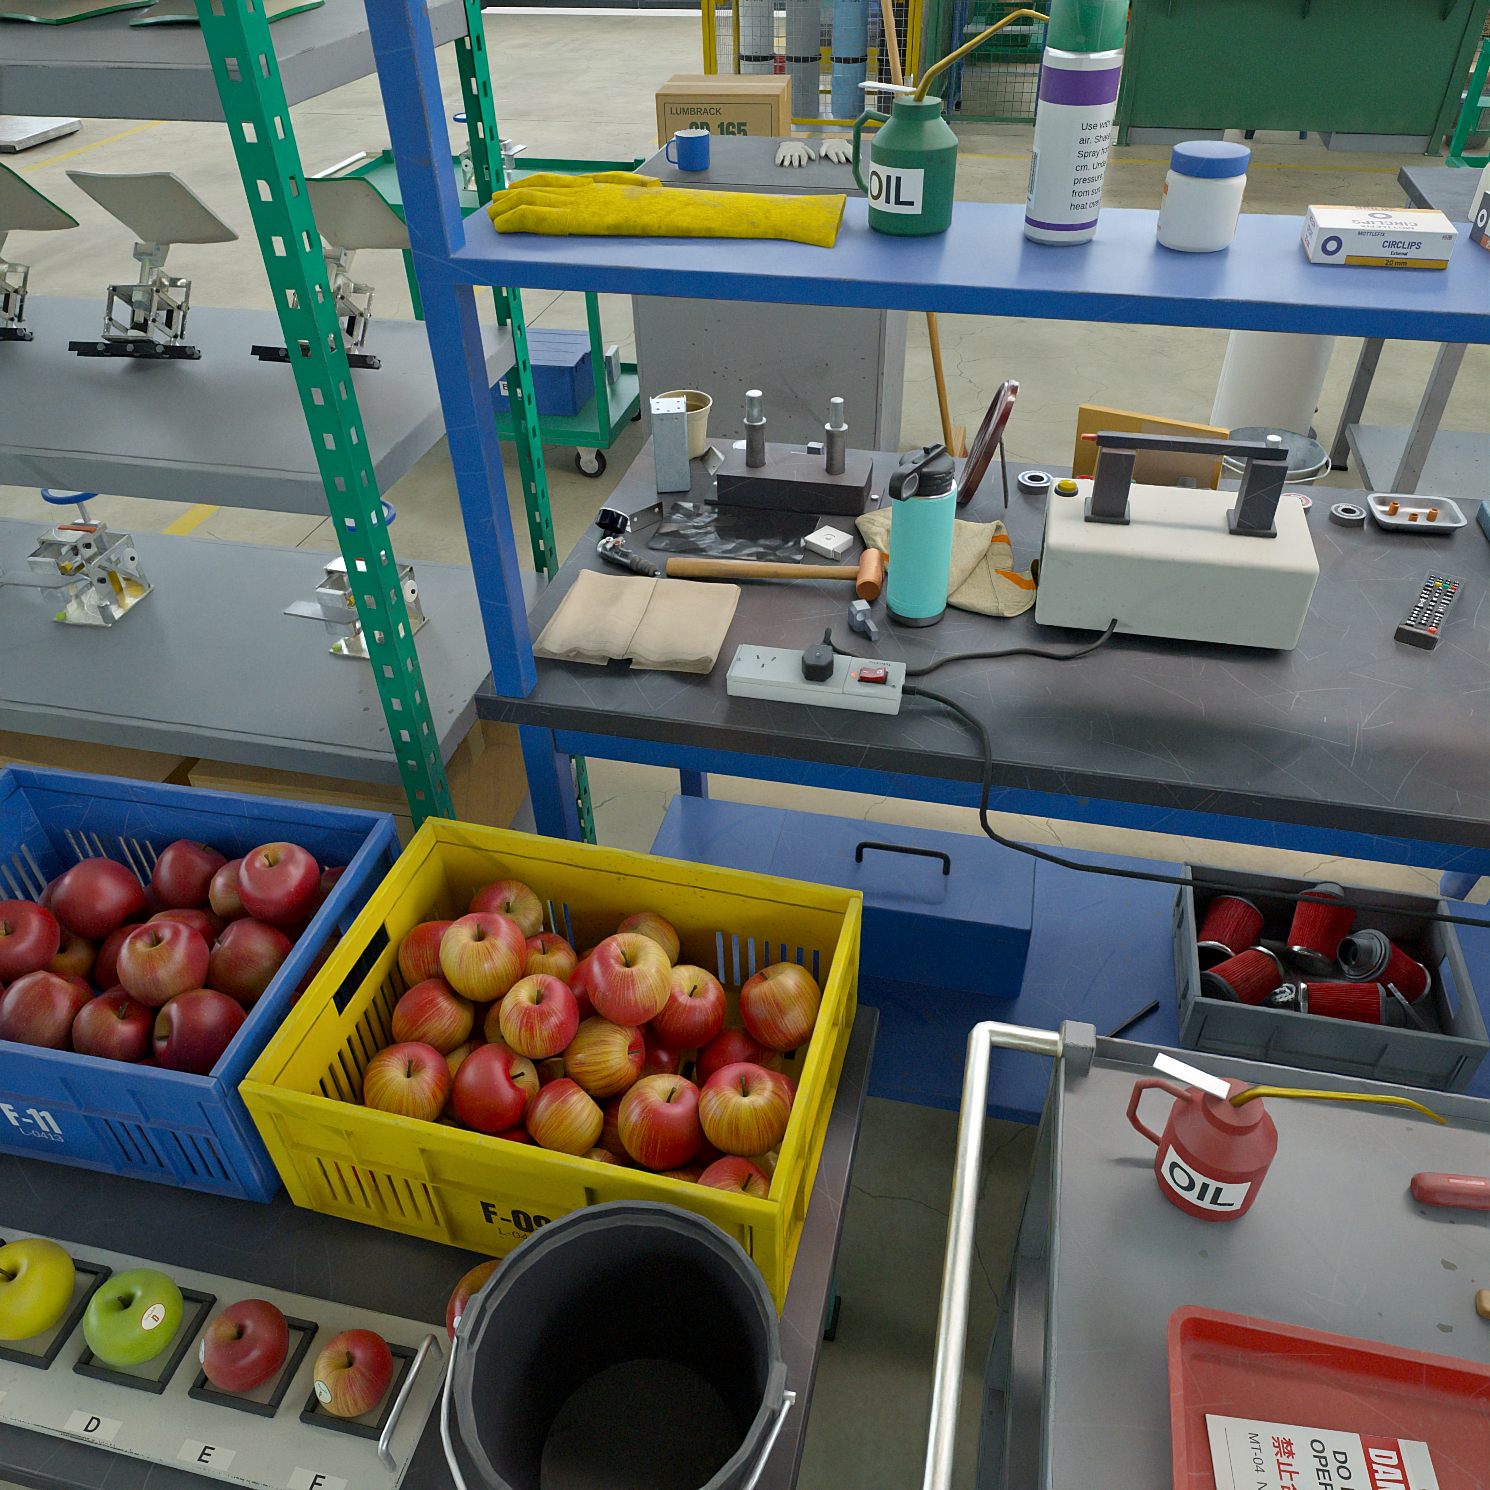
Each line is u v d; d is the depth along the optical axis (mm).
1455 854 1304
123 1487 967
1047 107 1028
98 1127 1136
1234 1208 932
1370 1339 876
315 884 1256
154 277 1612
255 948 1215
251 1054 1084
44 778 1372
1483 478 3275
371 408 1461
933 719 1366
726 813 2260
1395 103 6609
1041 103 1034
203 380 1541
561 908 1322
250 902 1228
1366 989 1744
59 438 1408
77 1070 1058
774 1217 932
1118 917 2037
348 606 1739
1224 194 1033
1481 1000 1887
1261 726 1345
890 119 1083
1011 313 1013
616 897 1286
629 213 1132
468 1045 1191
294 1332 1051
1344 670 1427
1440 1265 918
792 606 1559
